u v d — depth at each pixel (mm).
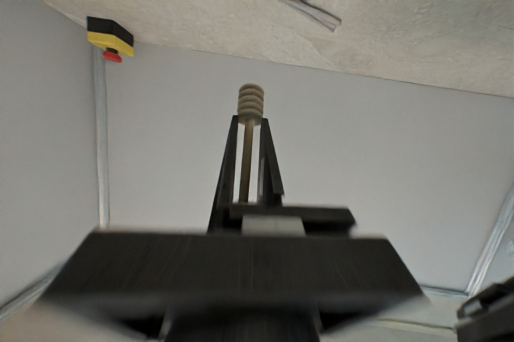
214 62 521
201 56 519
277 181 73
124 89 543
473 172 563
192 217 621
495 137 541
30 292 433
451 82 476
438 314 1498
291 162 573
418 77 475
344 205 597
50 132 432
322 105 536
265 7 300
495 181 567
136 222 631
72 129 482
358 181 579
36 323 1203
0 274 380
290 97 534
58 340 1134
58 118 445
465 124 536
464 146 548
